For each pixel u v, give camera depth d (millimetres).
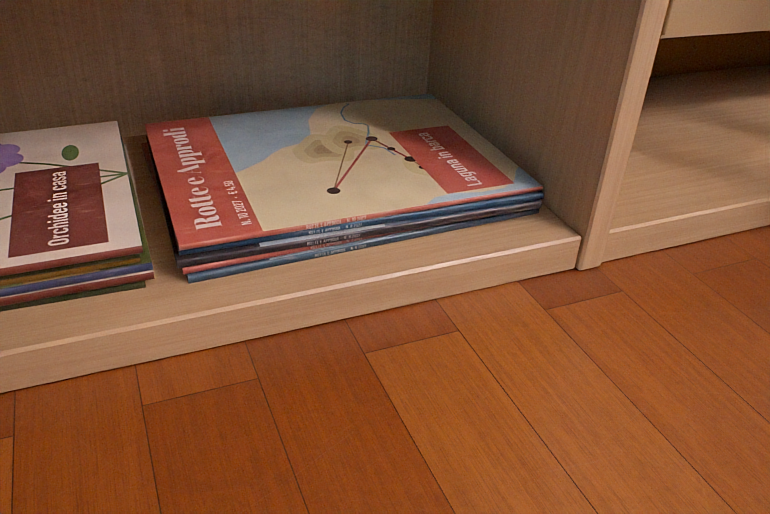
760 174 618
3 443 368
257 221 463
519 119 566
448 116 629
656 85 805
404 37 676
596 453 381
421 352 445
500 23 567
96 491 346
